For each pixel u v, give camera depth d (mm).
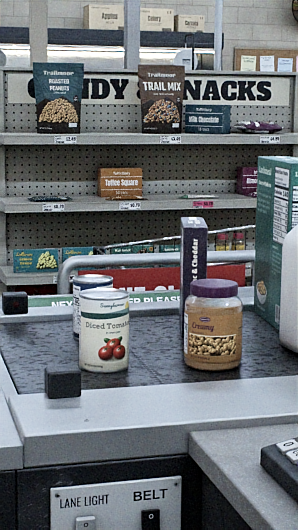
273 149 3538
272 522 901
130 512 1140
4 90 3247
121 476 1136
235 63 12223
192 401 1222
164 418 1156
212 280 1431
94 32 10869
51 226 3372
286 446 1011
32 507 1113
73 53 11555
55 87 3161
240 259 2003
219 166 3495
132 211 3439
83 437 1115
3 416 1194
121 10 11194
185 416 1164
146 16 11282
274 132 3358
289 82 3507
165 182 3452
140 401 1220
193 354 1401
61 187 3356
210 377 1372
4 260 3331
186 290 1581
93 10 11104
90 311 1375
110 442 1124
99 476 1128
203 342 1388
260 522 924
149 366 1426
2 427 1154
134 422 1140
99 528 1134
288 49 12374
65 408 1190
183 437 1148
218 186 3507
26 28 10666
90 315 1376
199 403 1214
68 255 3247
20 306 1707
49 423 1134
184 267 1574
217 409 1191
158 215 3467
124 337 1394
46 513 1119
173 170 3452
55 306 1778
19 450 1097
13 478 1101
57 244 3389
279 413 1179
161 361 1454
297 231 1481
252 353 1505
